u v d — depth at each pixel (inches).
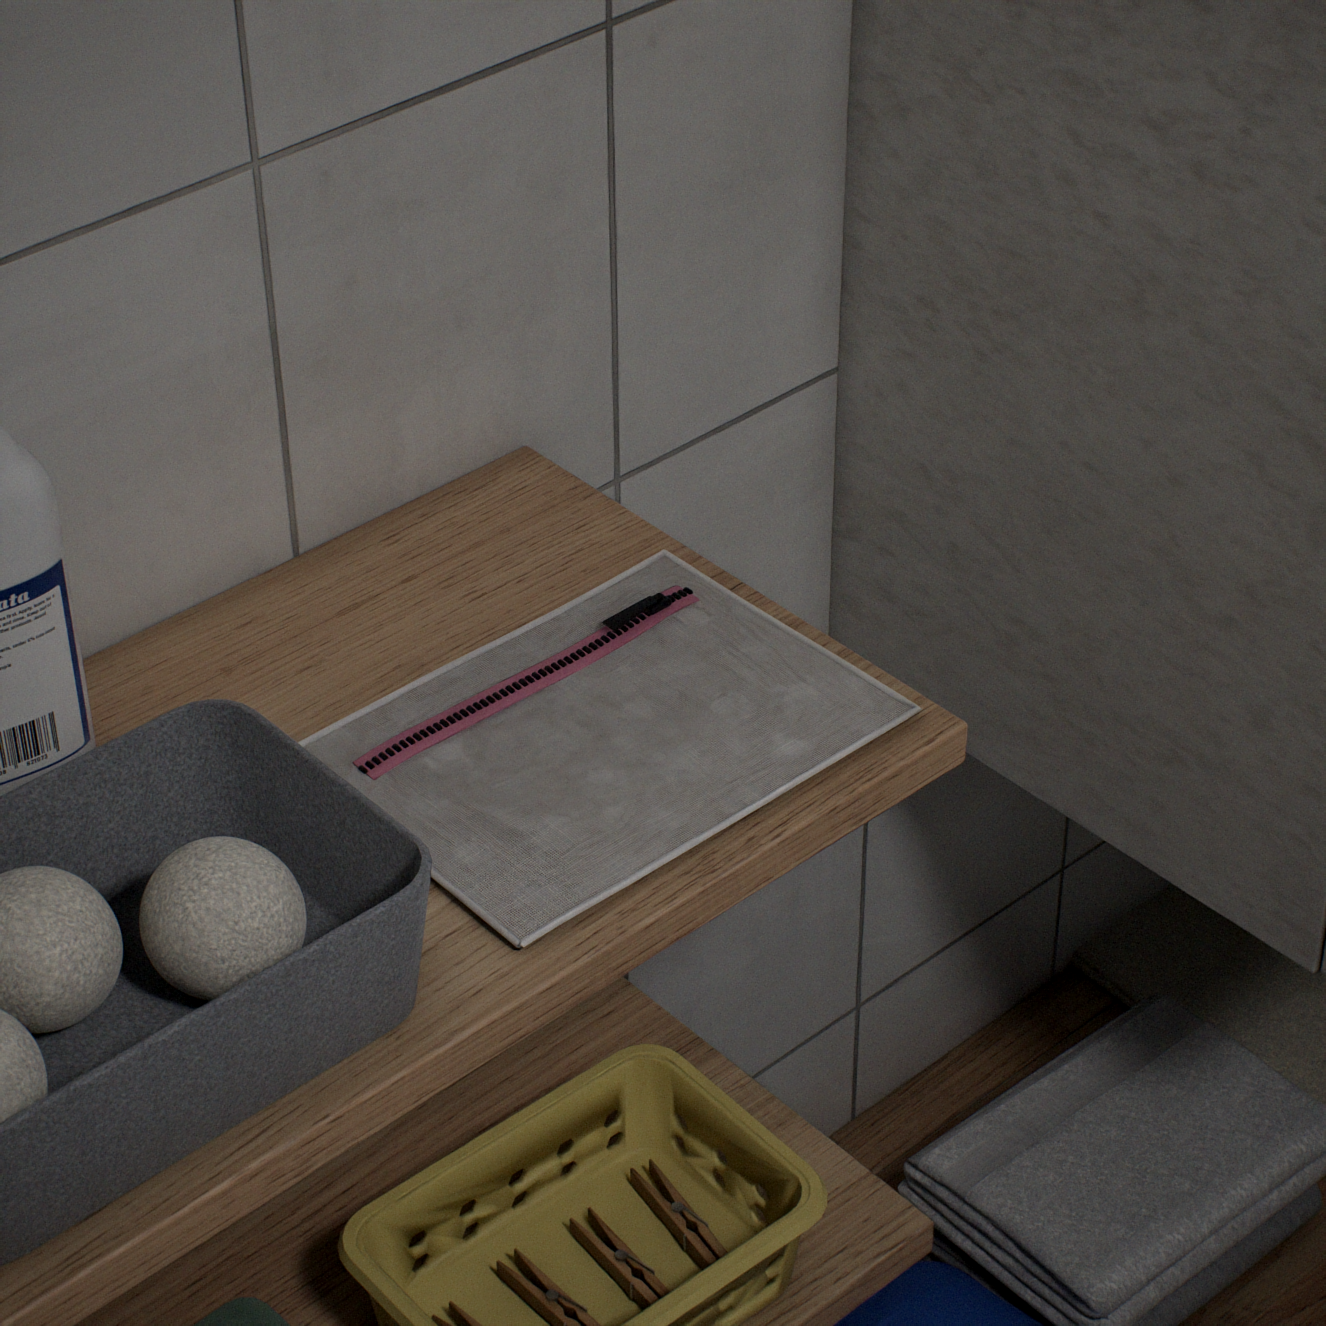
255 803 46.17
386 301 52.31
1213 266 52.87
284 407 51.77
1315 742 55.89
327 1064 42.91
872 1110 77.43
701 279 57.92
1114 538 57.80
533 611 52.08
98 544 50.27
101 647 51.39
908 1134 76.74
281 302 50.62
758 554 63.30
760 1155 55.24
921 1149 76.32
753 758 48.69
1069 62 53.52
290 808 45.36
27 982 41.96
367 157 50.49
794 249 59.48
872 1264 55.88
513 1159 55.72
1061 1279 67.91
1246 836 58.48
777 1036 72.85
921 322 59.55
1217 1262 71.76
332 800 44.29
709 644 50.64
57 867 44.94
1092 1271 67.82
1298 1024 79.39
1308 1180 71.84
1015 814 75.99
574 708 49.40
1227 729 57.60
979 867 75.95
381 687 50.36
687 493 60.66
